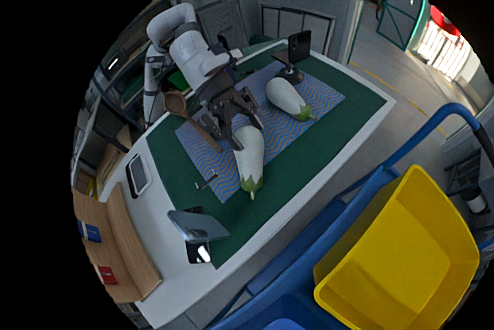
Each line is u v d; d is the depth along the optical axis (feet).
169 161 1.296
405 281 0.980
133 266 0.884
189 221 0.739
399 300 0.920
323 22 3.841
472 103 5.006
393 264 1.049
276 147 1.302
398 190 0.822
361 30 6.732
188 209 1.091
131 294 0.652
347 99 1.481
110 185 1.235
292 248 2.698
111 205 1.088
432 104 4.624
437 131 4.169
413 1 2.763
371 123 1.378
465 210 3.172
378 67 5.277
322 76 1.612
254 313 0.963
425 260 1.023
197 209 1.091
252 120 1.130
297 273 1.081
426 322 0.611
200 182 1.217
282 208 1.135
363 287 1.004
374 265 1.061
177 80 3.946
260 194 1.170
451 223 0.821
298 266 1.100
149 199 1.175
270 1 4.201
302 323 0.669
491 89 2.500
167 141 1.380
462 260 0.799
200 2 3.032
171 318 0.783
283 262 2.613
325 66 1.680
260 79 1.614
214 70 0.666
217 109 0.856
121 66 2.088
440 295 0.761
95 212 0.830
